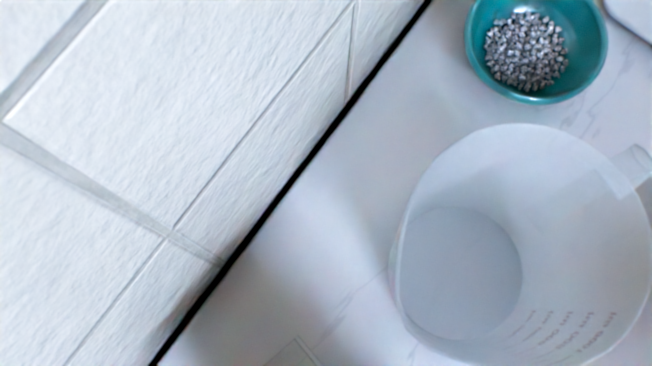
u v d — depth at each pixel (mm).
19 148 137
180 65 180
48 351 230
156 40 160
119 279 249
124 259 240
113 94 158
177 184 240
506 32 429
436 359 403
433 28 456
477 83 447
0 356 196
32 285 184
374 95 444
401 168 432
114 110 163
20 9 112
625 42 454
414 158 434
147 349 371
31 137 138
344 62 358
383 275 415
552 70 427
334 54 327
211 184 279
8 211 149
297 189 429
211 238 340
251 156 308
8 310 181
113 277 242
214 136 243
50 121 141
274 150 342
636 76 448
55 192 163
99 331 268
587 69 410
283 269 416
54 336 226
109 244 217
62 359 249
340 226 423
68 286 208
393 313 410
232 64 214
